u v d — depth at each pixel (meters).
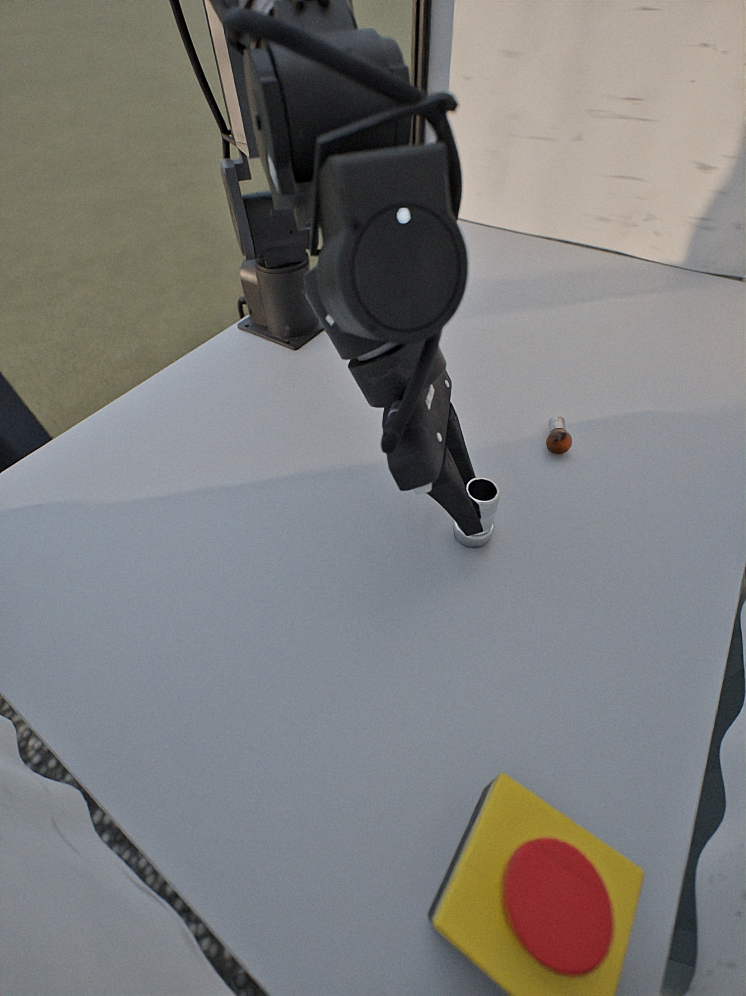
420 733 0.285
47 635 0.334
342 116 0.213
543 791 0.264
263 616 0.338
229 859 0.249
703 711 0.289
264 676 0.310
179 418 0.483
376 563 0.364
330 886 0.240
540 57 0.603
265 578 0.358
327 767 0.275
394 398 0.279
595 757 0.274
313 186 0.210
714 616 0.328
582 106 0.614
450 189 0.217
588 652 0.314
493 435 0.453
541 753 0.277
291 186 0.226
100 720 0.296
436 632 0.326
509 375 0.513
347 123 0.215
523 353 0.539
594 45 0.569
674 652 0.313
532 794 0.219
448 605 0.339
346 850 0.250
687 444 0.437
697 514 0.385
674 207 0.625
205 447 0.454
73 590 0.357
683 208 0.620
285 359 0.546
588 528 0.379
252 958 0.224
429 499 0.404
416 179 0.181
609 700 0.294
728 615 0.328
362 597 0.346
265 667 0.314
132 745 0.286
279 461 0.439
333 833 0.255
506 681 0.304
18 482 0.431
